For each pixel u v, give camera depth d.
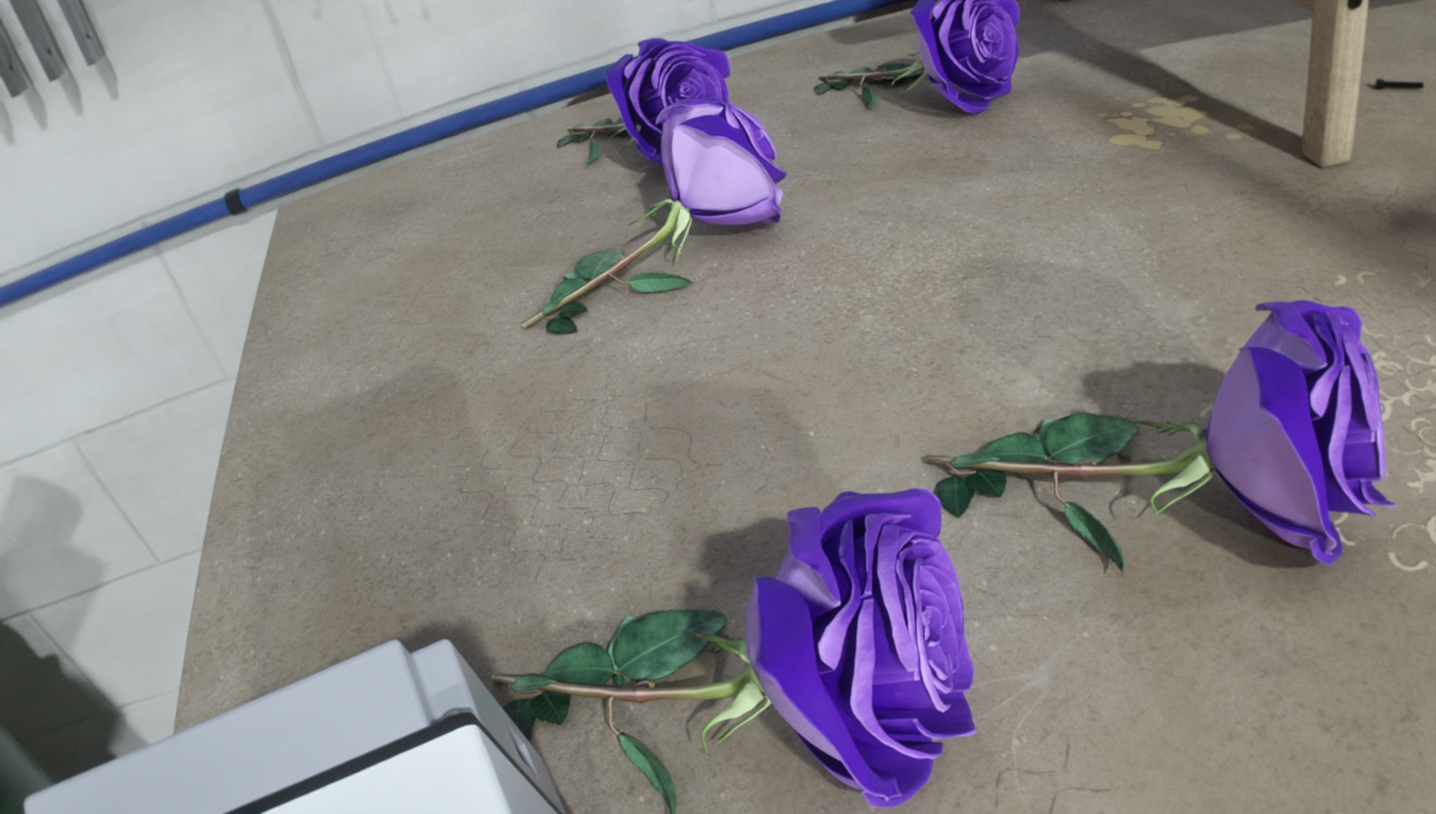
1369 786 0.280
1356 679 0.311
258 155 1.011
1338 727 0.299
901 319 0.542
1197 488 0.400
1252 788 0.291
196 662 0.434
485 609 0.429
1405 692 0.302
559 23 1.036
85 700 1.323
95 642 1.275
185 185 1.002
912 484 0.439
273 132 1.004
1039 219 0.598
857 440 0.470
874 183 0.678
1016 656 0.355
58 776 1.385
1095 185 0.619
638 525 0.453
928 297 0.553
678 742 0.356
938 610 0.308
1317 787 0.285
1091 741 0.320
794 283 0.593
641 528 0.451
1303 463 0.304
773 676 0.270
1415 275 0.480
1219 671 0.329
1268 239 0.533
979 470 0.437
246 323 1.107
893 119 0.760
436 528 0.479
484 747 0.198
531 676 0.379
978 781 0.318
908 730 0.293
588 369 0.564
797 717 0.294
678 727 0.361
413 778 0.192
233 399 0.624
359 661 0.208
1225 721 0.313
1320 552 0.326
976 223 0.608
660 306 0.603
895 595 0.282
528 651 0.405
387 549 0.474
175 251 1.036
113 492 1.165
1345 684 0.311
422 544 0.472
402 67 1.011
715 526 0.443
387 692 0.203
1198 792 0.295
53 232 0.977
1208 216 0.564
